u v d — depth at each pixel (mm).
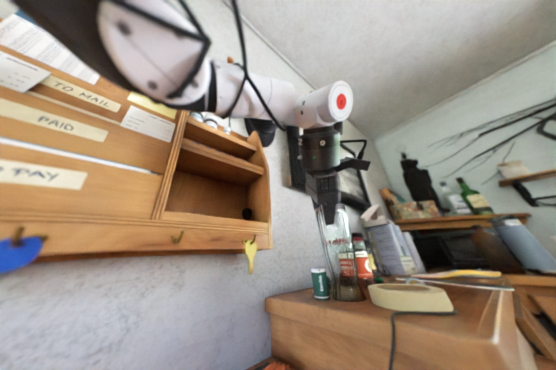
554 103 1120
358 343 256
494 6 1029
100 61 147
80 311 251
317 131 325
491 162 1263
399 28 1047
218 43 717
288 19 964
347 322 260
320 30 1017
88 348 245
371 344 244
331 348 284
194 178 417
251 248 295
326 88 282
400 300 265
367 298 347
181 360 293
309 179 396
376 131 1840
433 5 981
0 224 174
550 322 626
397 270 772
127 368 258
